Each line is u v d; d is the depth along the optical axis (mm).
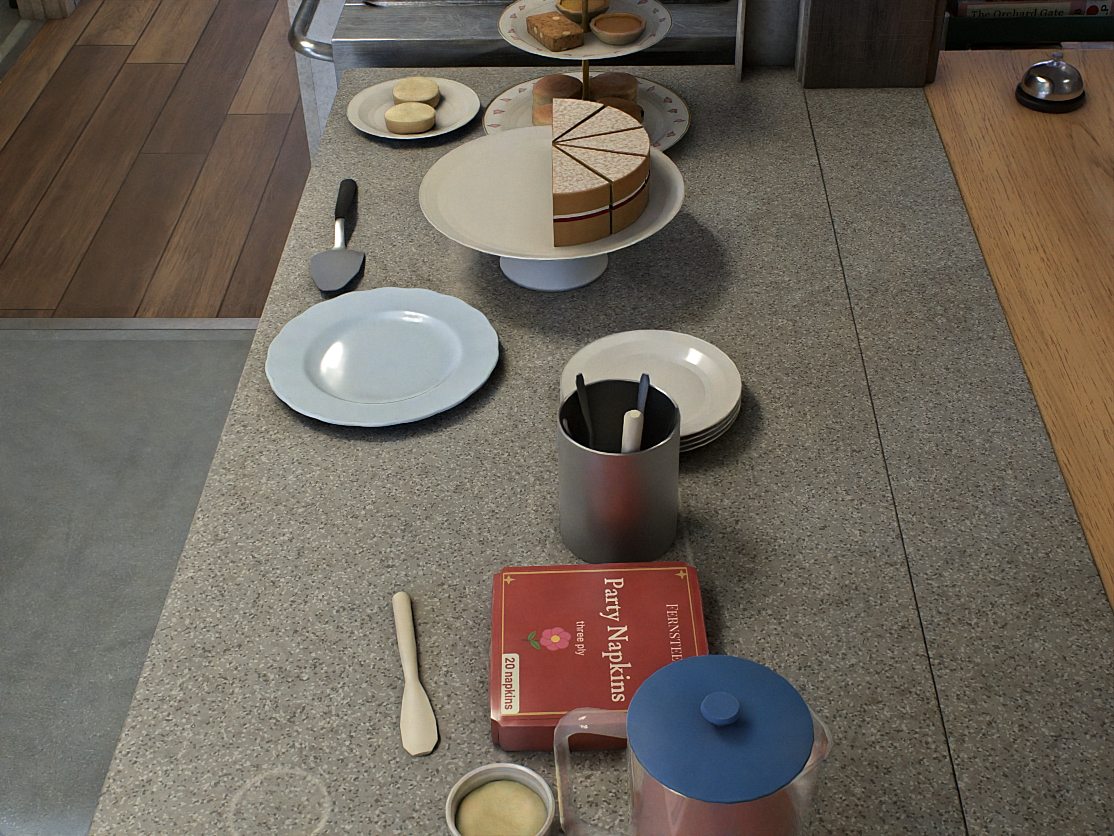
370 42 1999
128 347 3040
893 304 1513
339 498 1297
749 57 1953
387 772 1061
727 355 1450
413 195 1713
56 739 2236
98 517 2629
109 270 3274
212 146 3722
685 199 1690
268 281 3224
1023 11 2160
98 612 2444
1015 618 1164
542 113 1769
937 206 1664
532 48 1692
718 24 2007
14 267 3293
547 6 1801
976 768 1051
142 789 1055
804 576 1207
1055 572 1203
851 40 1860
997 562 1214
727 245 1610
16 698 2302
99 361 3003
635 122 1534
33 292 3211
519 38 1719
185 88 3987
